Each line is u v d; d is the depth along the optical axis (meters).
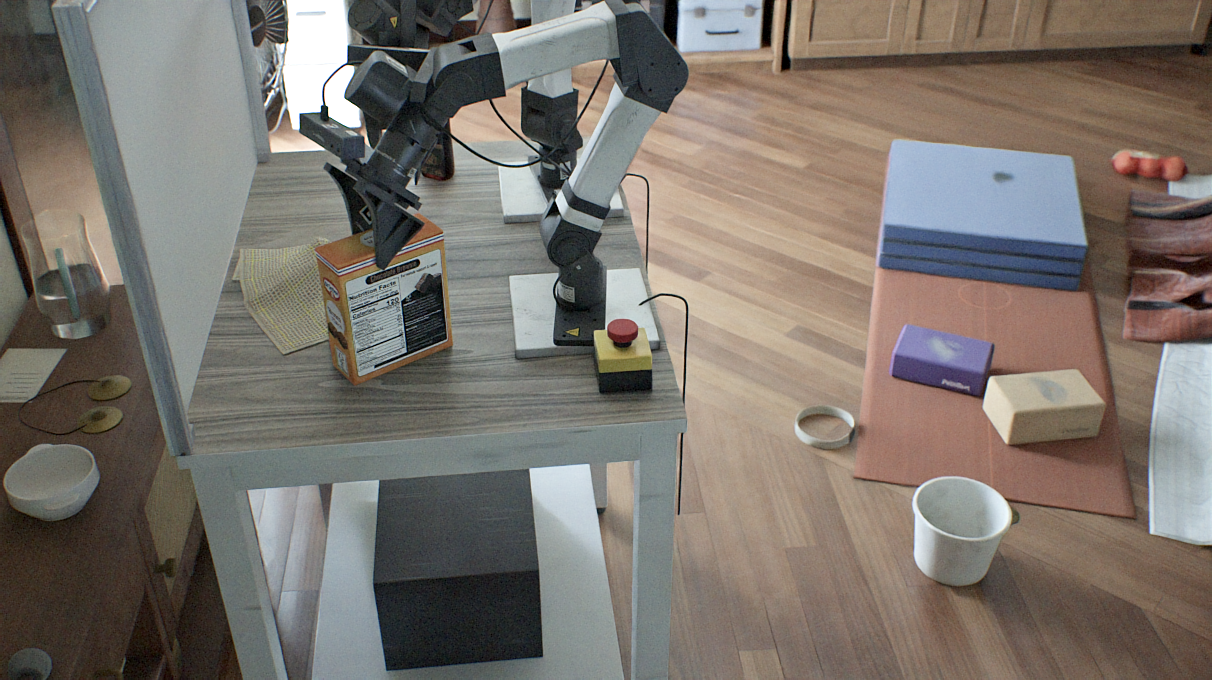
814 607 2.430
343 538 2.257
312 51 4.131
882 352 3.171
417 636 1.957
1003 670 2.296
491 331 1.681
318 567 2.525
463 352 1.638
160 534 1.919
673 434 1.540
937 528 2.586
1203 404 2.977
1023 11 4.704
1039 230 3.407
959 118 4.429
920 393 3.021
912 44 4.738
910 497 2.704
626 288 1.745
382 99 1.448
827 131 4.335
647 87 1.494
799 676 2.285
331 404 1.542
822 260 3.576
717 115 4.454
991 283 3.458
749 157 4.158
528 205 1.958
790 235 3.702
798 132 4.328
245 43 2.032
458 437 1.490
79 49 1.177
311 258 1.786
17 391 1.949
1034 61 4.880
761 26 4.742
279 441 1.480
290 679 2.280
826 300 3.392
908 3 4.646
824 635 2.369
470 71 1.447
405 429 1.499
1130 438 2.878
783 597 2.453
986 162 3.770
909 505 2.683
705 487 2.733
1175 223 3.748
